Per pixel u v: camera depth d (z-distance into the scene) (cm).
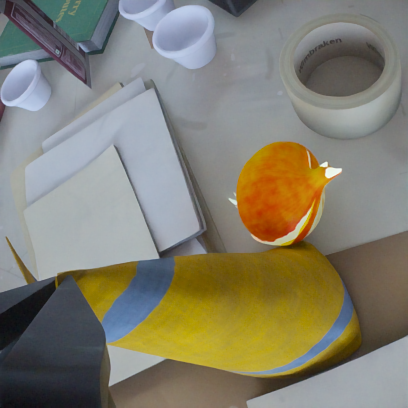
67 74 52.2
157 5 43.8
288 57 34.5
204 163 40.0
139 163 40.1
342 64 37.8
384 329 29.6
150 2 48.8
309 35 34.8
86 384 6.8
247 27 43.4
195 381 33.8
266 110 39.3
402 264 30.6
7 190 49.8
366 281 31.3
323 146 36.1
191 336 19.3
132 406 35.1
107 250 38.4
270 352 24.7
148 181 39.1
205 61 43.0
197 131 41.5
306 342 26.5
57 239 41.1
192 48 39.6
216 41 44.4
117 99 45.1
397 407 25.4
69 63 45.4
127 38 50.0
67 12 52.4
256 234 31.5
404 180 32.5
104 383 7.4
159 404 34.3
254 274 22.5
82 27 49.7
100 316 15.4
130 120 42.4
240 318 20.8
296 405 28.1
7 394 6.6
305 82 38.4
